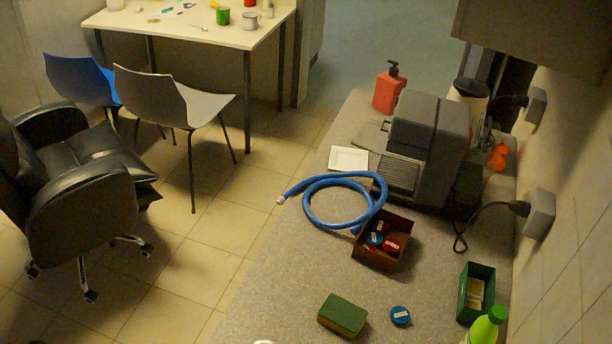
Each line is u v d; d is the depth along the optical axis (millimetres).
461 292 1035
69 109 2014
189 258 2299
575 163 844
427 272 1108
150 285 2191
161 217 2476
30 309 2084
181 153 2828
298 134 2968
